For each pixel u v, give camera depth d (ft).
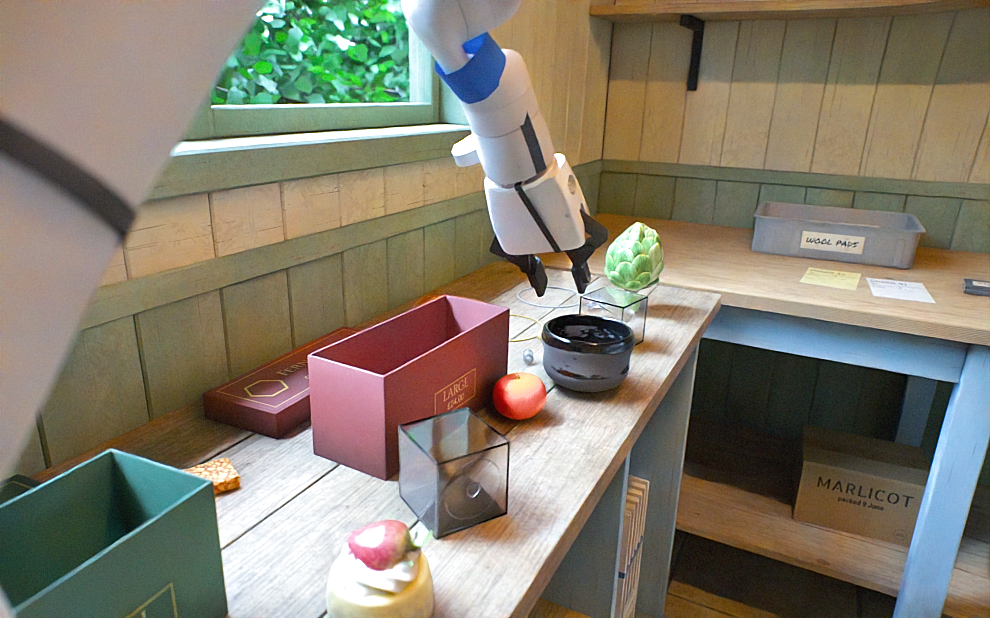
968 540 5.284
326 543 1.933
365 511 2.077
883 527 5.177
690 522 5.374
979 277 4.902
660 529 4.977
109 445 2.415
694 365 4.511
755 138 6.205
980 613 4.586
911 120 5.628
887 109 5.682
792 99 5.983
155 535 1.420
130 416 2.528
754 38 5.988
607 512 3.213
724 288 4.489
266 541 1.937
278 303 3.109
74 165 0.618
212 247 2.727
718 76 6.206
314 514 2.059
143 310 2.475
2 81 0.576
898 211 5.845
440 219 4.218
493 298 4.183
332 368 2.215
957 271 5.055
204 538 1.555
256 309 2.996
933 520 4.308
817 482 5.281
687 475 6.018
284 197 3.027
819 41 5.772
